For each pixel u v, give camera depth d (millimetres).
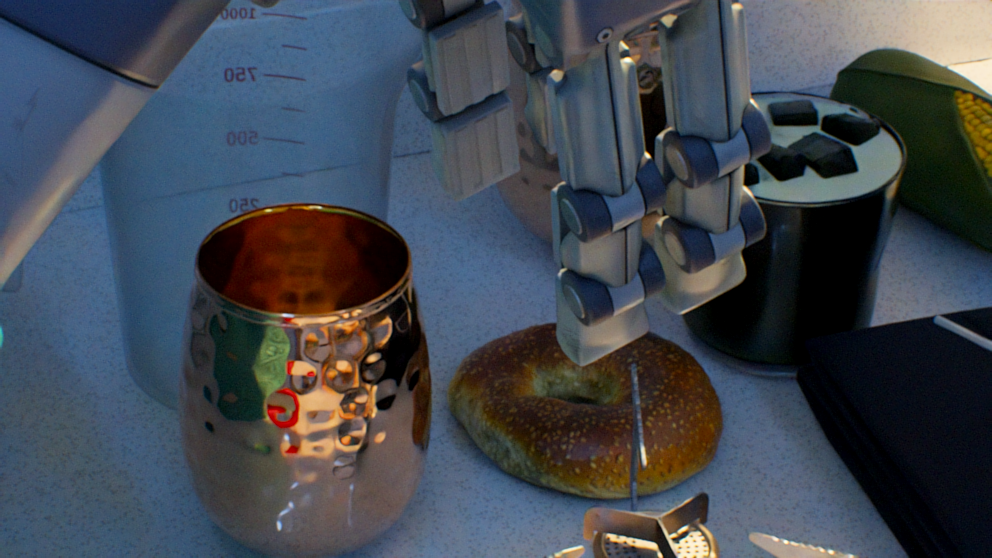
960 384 1017
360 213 955
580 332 643
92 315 1102
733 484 1018
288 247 971
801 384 1063
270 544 944
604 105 575
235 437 920
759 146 608
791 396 1069
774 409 1061
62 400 1051
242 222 953
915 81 1170
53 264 1135
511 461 1011
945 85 1163
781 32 1264
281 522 934
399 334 919
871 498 1007
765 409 1060
